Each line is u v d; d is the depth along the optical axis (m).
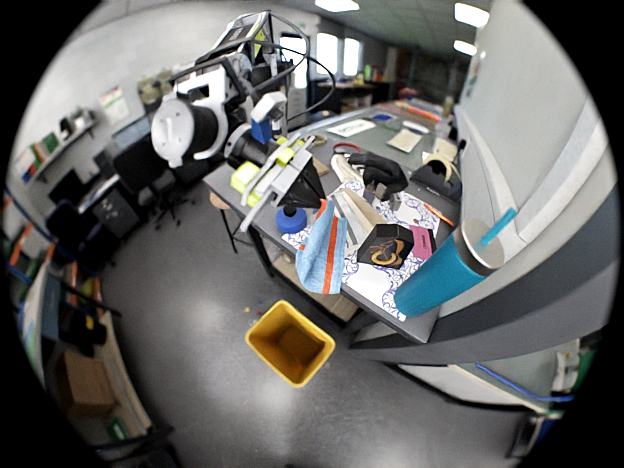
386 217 0.433
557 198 0.062
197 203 1.831
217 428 0.556
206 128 0.136
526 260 0.109
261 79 0.313
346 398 0.744
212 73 0.124
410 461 0.366
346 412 0.683
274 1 1.273
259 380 0.814
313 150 0.669
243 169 0.179
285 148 0.208
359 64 4.103
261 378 0.823
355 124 0.917
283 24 1.809
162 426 0.443
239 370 0.843
